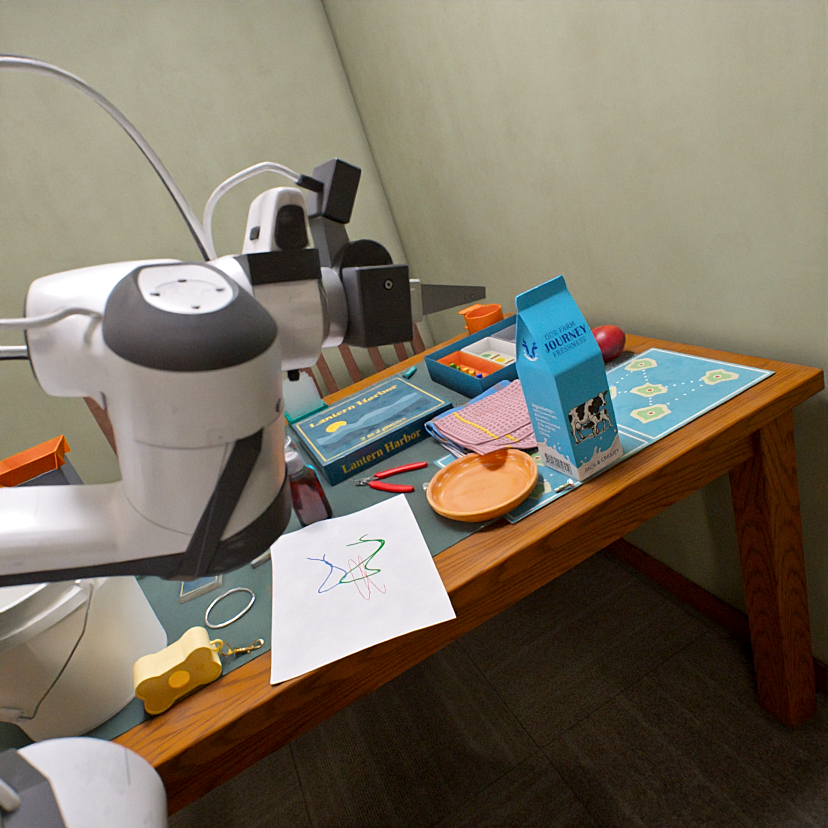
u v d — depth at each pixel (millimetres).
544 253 1363
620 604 1523
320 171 435
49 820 233
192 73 1746
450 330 2065
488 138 1360
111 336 286
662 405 890
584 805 1121
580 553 808
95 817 249
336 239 434
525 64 1144
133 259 1805
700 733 1170
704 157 888
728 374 909
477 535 755
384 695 1506
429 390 1261
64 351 320
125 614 688
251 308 309
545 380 742
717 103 833
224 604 798
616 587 1578
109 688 665
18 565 309
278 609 749
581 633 1481
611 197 1095
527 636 1527
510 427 917
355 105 1944
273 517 355
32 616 601
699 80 842
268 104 1844
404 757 1332
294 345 405
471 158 1461
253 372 300
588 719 1272
